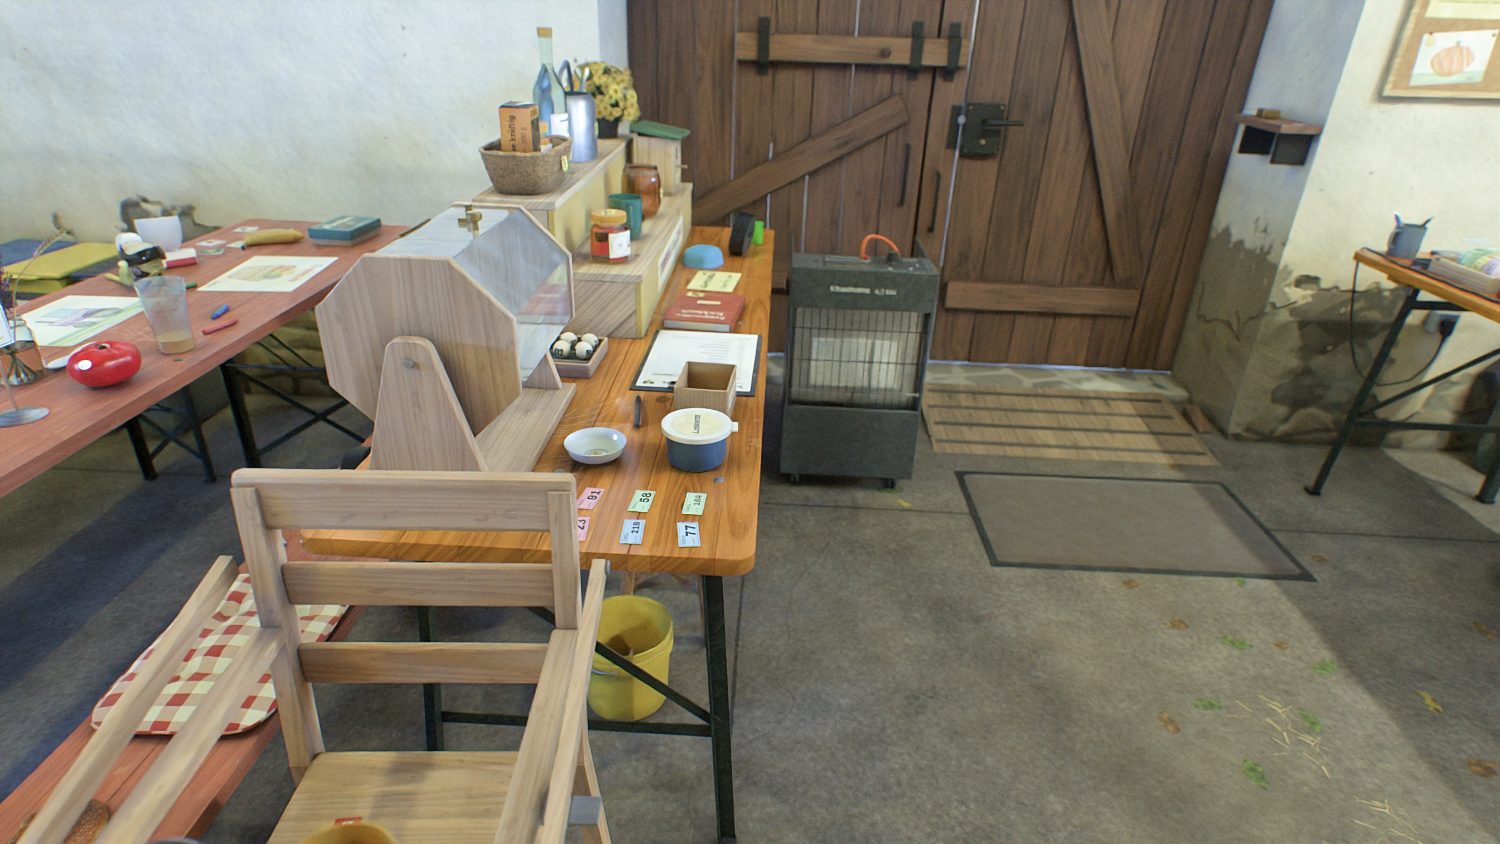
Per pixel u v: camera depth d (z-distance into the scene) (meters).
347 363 1.117
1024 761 1.777
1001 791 1.707
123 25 2.731
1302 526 2.641
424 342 1.070
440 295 1.069
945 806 1.671
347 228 2.363
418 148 2.848
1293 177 2.854
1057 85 3.171
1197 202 3.328
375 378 1.125
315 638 1.321
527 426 1.361
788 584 2.295
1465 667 2.088
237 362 3.228
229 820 1.602
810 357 2.592
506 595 0.975
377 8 2.668
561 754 0.751
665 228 2.080
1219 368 3.251
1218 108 3.178
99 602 2.154
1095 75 3.121
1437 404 3.065
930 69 3.166
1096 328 3.568
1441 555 2.522
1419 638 2.179
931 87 3.226
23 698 1.863
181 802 1.076
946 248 3.453
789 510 2.633
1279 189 2.929
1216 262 3.304
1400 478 2.940
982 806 1.674
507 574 0.962
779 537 2.497
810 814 1.644
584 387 1.549
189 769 0.792
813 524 2.566
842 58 3.121
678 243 2.351
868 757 1.773
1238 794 1.723
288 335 3.167
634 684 1.788
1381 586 2.374
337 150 2.865
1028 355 3.635
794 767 1.744
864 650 2.068
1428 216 2.785
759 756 1.767
